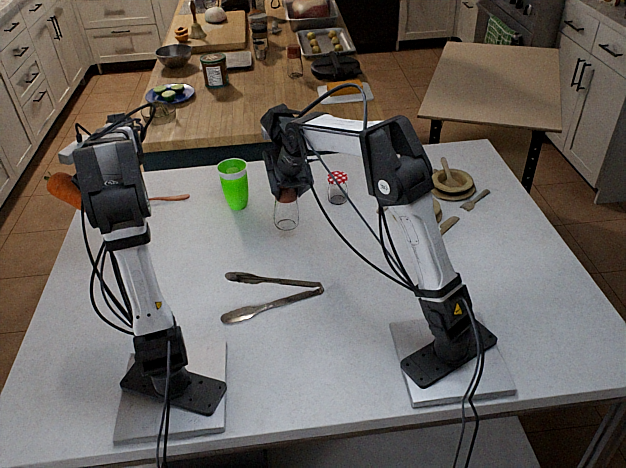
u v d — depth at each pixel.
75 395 1.020
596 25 2.690
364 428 0.969
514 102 2.036
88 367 1.071
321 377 1.028
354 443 1.641
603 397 0.998
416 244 0.923
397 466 1.579
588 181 2.895
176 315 1.172
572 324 1.104
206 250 1.341
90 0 4.287
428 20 4.654
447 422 1.009
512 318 1.124
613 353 1.043
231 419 0.966
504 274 1.228
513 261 1.261
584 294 1.168
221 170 1.403
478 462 1.577
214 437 0.939
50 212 3.080
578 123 2.952
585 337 1.076
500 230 1.353
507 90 2.122
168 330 0.911
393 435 1.656
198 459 1.489
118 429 0.940
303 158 0.994
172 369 0.947
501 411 0.987
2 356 2.263
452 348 0.980
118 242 0.834
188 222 1.436
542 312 1.133
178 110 1.961
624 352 1.043
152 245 1.366
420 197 0.895
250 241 1.361
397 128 0.890
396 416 0.957
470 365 1.014
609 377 1.001
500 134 2.394
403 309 1.157
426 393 0.970
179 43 2.438
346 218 1.420
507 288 1.193
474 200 1.447
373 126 0.868
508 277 1.220
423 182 0.892
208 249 1.344
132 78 4.601
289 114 1.099
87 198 0.803
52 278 1.284
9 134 3.137
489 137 2.378
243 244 1.353
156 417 0.955
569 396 0.982
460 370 1.006
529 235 1.333
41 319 1.180
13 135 3.182
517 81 2.185
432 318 0.961
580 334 1.083
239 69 2.235
